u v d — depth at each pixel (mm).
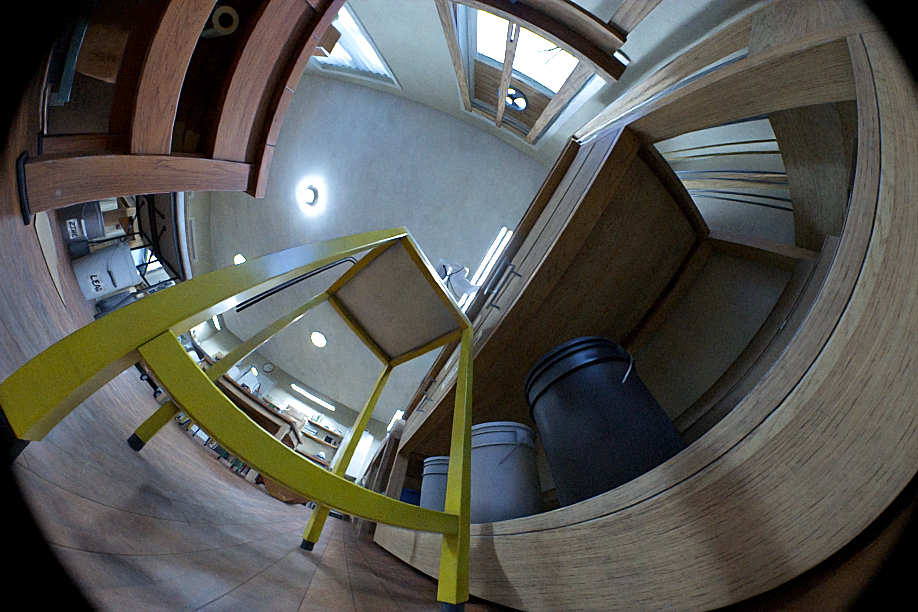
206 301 71
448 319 664
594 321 571
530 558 97
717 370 309
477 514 250
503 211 2092
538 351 621
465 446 276
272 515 243
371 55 862
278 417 1348
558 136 1169
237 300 103
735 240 296
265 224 2053
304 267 179
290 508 586
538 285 488
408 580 145
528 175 1905
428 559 191
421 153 1809
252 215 1968
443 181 1953
